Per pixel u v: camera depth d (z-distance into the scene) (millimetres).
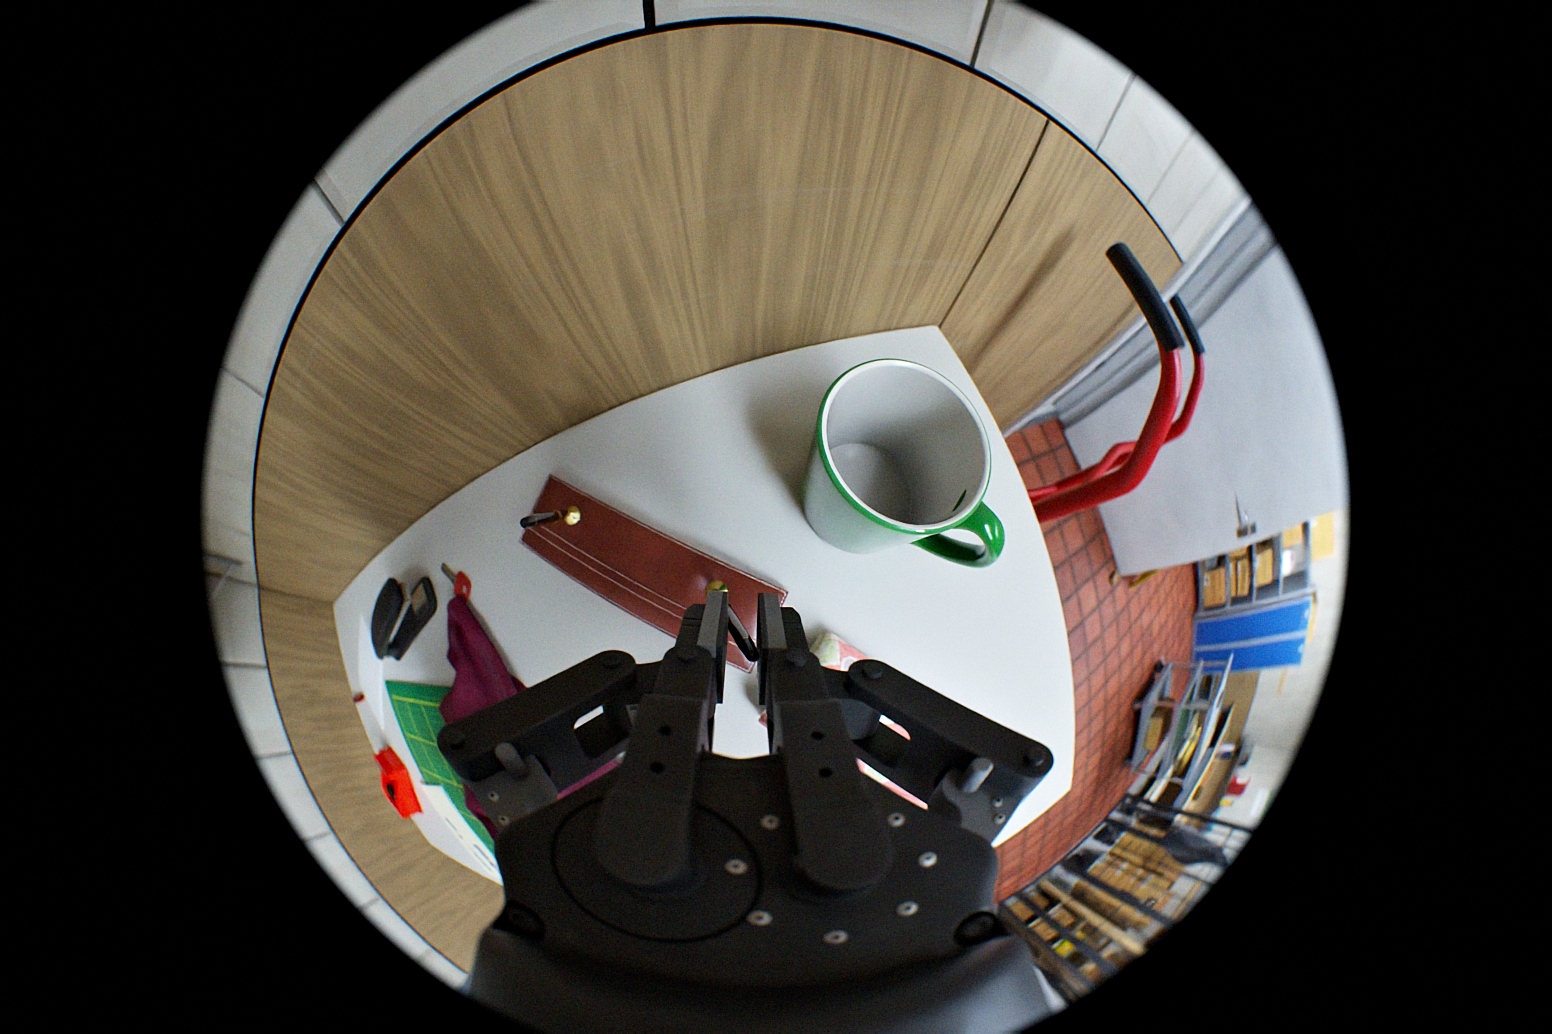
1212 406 330
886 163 99
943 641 214
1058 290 223
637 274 141
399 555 211
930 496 195
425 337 91
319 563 106
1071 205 95
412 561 211
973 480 146
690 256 143
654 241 125
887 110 60
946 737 57
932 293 224
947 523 131
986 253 176
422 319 80
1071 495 272
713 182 100
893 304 231
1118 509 1103
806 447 238
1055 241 147
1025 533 230
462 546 217
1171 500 730
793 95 53
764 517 228
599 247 113
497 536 220
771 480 233
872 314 239
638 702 75
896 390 167
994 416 659
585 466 233
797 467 235
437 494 215
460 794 154
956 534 228
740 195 112
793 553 224
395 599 151
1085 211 94
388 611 146
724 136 74
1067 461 1294
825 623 216
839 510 150
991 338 316
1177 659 1048
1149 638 1104
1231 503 317
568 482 230
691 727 55
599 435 238
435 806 132
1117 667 1082
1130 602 1155
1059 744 191
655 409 242
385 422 109
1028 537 229
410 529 217
